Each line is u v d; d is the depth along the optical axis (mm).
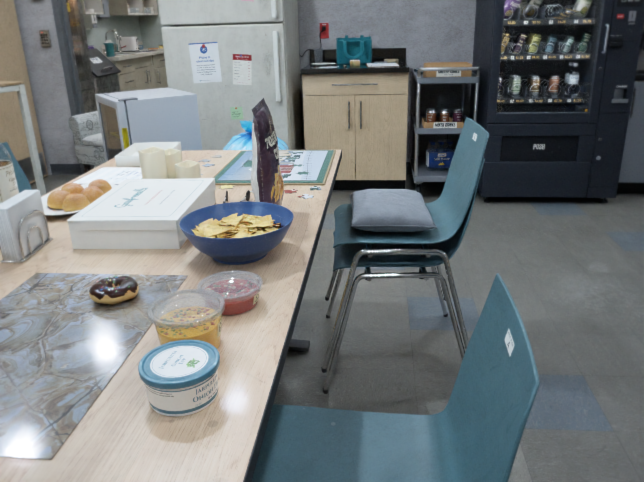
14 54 4552
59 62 4738
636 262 2988
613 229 3451
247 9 3706
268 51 3790
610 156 3776
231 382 833
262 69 3836
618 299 2609
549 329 2379
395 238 1917
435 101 4561
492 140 3814
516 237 3370
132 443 716
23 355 912
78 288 1142
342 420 1182
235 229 1283
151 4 8197
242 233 1239
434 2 4299
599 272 2886
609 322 2418
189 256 1288
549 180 3874
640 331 2342
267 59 3809
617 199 4001
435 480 1012
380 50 4446
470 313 2527
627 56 3545
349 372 2131
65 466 681
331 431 1154
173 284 1148
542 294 2677
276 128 3972
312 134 4171
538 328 2389
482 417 927
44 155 5052
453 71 3783
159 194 1500
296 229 1435
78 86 4867
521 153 3840
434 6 4309
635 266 2941
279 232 1198
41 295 1116
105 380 843
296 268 1210
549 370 2105
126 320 1013
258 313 1028
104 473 669
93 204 1433
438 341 2316
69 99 4831
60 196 1626
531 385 723
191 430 737
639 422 1821
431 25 4359
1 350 928
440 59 4442
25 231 1305
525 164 3850
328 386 2004
